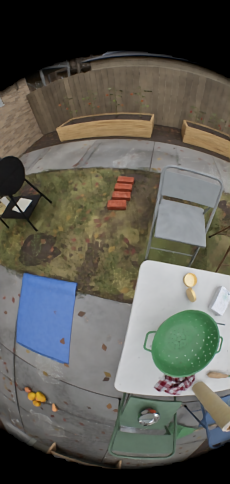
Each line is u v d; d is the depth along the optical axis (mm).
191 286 524
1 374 929
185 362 403
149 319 510
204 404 251
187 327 474
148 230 1448
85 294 1276
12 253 1458
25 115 1638
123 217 1514
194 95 1227
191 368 362
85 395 937
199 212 998
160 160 1843
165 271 565
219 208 1521
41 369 1023
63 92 1387
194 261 1326
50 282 1295
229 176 1751
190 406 819
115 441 307
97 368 1048
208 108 1432
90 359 1079
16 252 1440
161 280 554
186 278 550
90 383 991
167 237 935
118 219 1508
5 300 1270
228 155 1921
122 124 1901
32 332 1158
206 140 1829
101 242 1433
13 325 1177
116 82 1253
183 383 377
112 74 1005
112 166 1820
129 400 604
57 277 1332
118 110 2106
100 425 770
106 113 2077
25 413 718
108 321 1193
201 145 1996
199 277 549
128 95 1631
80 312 1222
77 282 1317
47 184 1795
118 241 1424
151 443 294
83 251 1409
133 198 1590
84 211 1547
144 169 1767
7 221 1643
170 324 473
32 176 1939
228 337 455
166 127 2407
